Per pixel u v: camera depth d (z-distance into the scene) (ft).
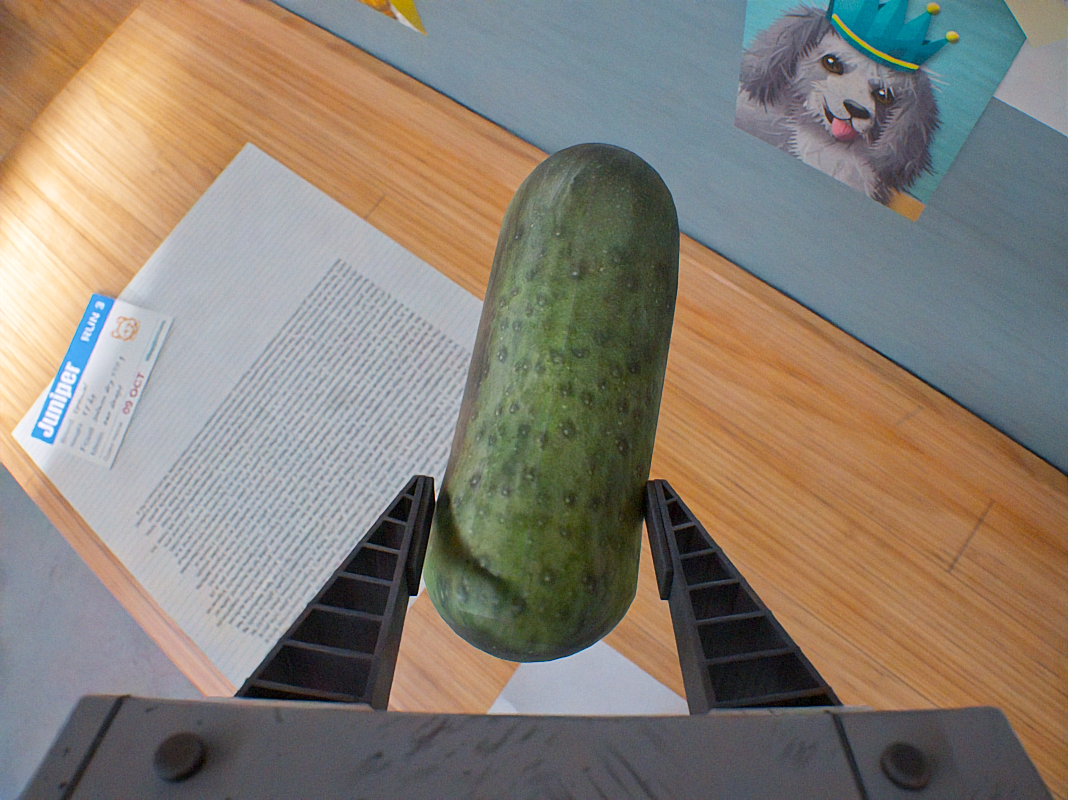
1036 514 1.424
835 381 1.575
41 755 4.820
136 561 1.847
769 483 1.622
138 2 2.433
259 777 0.251
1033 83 0.689
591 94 1.331
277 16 1.966
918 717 0.277
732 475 1.642
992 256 0.963
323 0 1.762
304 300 1.960
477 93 1.665
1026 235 0.881
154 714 0.272
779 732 0.272
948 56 0.732
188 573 1.812
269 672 0.396
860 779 0.254
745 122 1.088
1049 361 1.067
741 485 1.632
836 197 1.102
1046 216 0.829
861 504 1.574
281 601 1.749
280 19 1.961
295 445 1.851
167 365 1.987
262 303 1.983
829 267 1.297
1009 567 1.481
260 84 2.206
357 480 1.796
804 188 1.140
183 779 0.247
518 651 0.521
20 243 2.225
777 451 1.637
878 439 1.603
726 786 0.252
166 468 1.902
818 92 0.922
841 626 1.516
